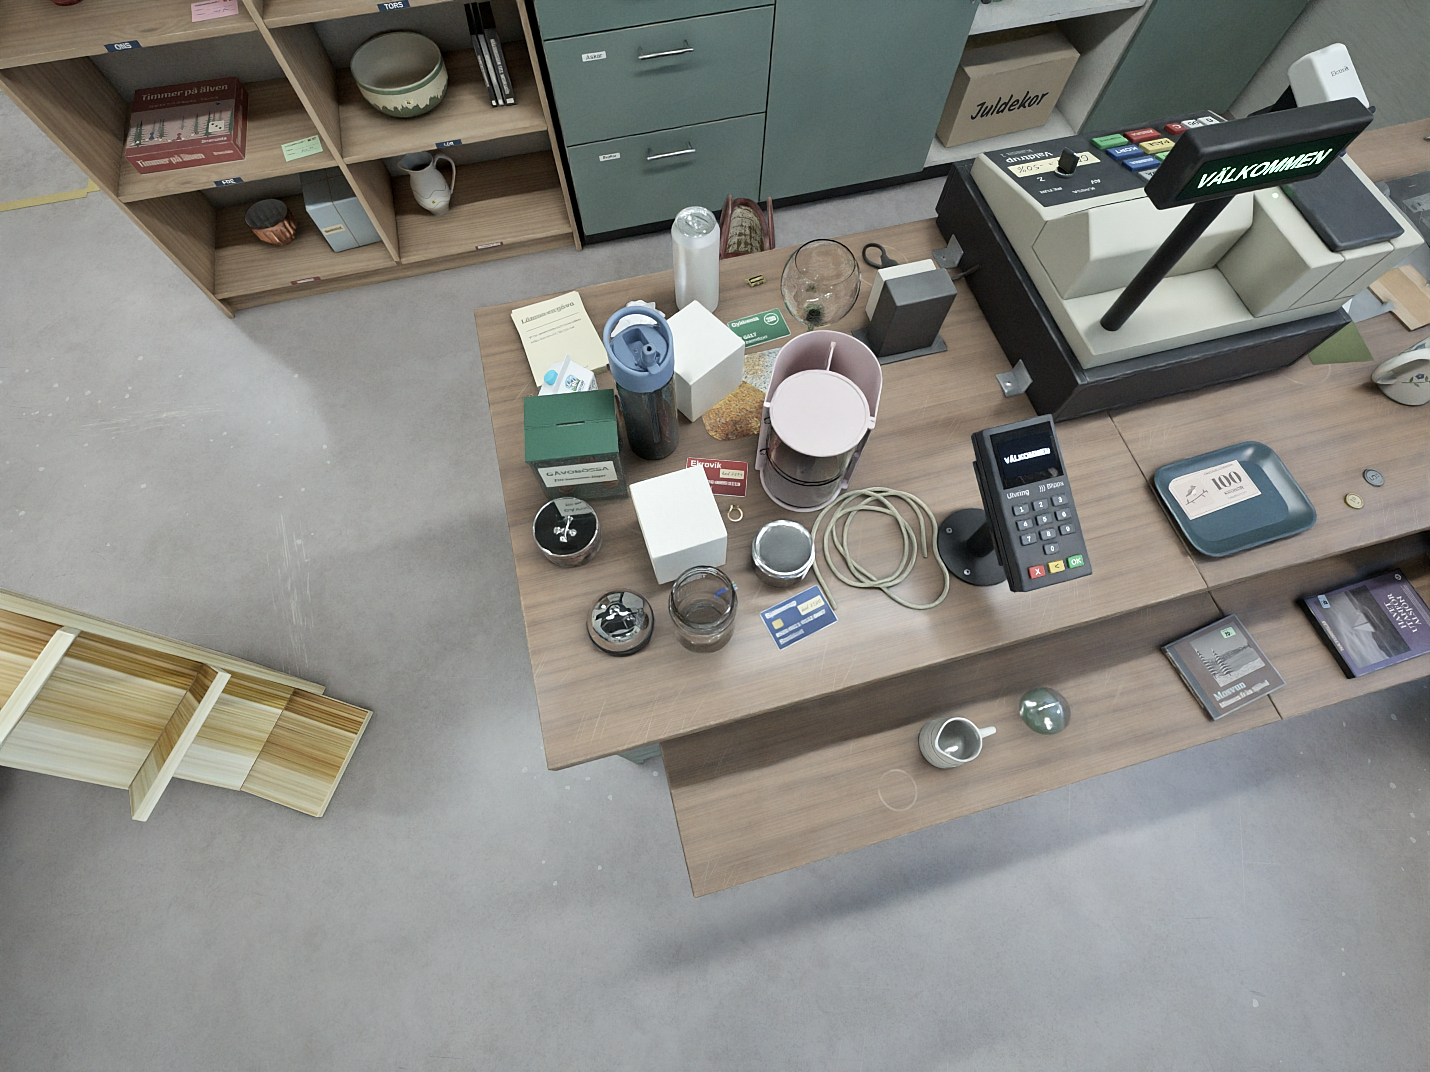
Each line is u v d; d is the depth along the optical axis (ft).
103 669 4.090
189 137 5.645
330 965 4.794
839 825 3.117
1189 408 3.108
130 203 5.772
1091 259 2.580
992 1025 4.685
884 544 2.834
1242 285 2.768
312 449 6.416
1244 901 4.993
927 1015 4.705
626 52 5.470
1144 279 2.474
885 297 2.939
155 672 4.257
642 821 5.174
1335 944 4.890
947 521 2.856
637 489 2.560
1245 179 2.025
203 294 7.131
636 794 5.249
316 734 5.340
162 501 6.193
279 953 4.820
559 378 2.717
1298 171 2.057
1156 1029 4.683
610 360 2.367
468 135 5.937
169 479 6.281
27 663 3.362
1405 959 4.857
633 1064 4.585
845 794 3.169
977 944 4.874
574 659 2.636
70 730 3.972
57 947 4.824
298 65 5.289
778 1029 4.667
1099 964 4.831
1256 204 2.633
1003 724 3.299
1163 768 5.352
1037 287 2.917
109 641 4.118
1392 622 3.466
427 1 4.935
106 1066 4.559
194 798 5.214
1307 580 3.600
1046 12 6.266
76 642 4.016
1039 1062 4.606
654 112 6.001
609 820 5.175
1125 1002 4.743
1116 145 3.068
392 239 6.800
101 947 4.826
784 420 2.456
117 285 7.169
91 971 4.769
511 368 3.166
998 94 7.078
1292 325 2.868
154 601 5.823
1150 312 2.765
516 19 6.289
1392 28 6.262
